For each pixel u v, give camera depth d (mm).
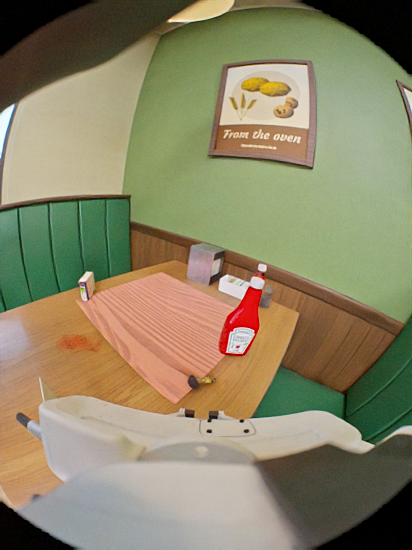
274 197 660
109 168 1088
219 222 846
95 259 1096
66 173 861
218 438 60
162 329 504
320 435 63
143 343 442
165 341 463
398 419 162
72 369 318
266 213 701
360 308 521
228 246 851
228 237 839
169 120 838
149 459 53
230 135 673
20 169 597
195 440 58
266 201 686
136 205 1187
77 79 502
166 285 745
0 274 599
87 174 982
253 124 594
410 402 155
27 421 55
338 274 575
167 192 991
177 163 895
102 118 837
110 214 1100
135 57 633
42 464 105
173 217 1010
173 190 961
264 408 555
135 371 361
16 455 85
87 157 920
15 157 530
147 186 1078
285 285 723
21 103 333
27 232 695
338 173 471
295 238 654
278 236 696
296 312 687
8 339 307
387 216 389
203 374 383
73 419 57
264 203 693
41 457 117
